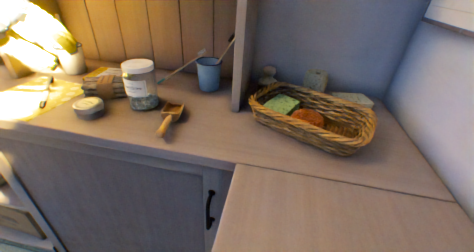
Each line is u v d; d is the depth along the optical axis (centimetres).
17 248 110.3
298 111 55.3
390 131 57.2
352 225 34.5
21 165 66.7
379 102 70.8
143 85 53.7
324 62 73.8
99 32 79.7
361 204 37.9
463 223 36.0
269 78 68.5
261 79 69.6
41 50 52.3
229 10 67.8
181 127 53.1
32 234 104.8
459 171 42.9
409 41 66.0
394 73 71.4
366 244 32.2
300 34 70.7
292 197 38.2
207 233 65.7
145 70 52.6
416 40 62.7
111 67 81.2
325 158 47.1
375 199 38.9
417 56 61.1
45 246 102.4
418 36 62.1
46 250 110.3
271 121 52.3
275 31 71.7
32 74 72.3
